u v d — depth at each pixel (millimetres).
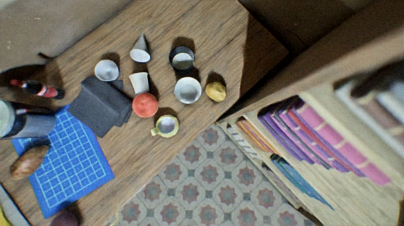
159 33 717
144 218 1381
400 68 218
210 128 1492
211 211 1392
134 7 734
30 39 595
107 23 721
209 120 664
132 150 645
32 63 661
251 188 1421
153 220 1379
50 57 687
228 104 674
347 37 283
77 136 648
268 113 563
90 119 654
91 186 622
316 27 610
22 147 641
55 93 632
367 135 283
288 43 748
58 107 667
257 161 1337
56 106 667
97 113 658
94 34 714
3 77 636
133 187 625
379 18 238
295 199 1146
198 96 630
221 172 1437
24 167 583
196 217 1384
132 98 675
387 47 164
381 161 279
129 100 643
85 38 710
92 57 699
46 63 696
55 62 694
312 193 787
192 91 676
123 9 732
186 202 1400
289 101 471
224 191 1415
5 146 645
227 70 696
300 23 644
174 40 713
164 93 679
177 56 695
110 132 654
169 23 725
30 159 588
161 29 720
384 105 247
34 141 644
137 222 1377
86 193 618
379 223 599
